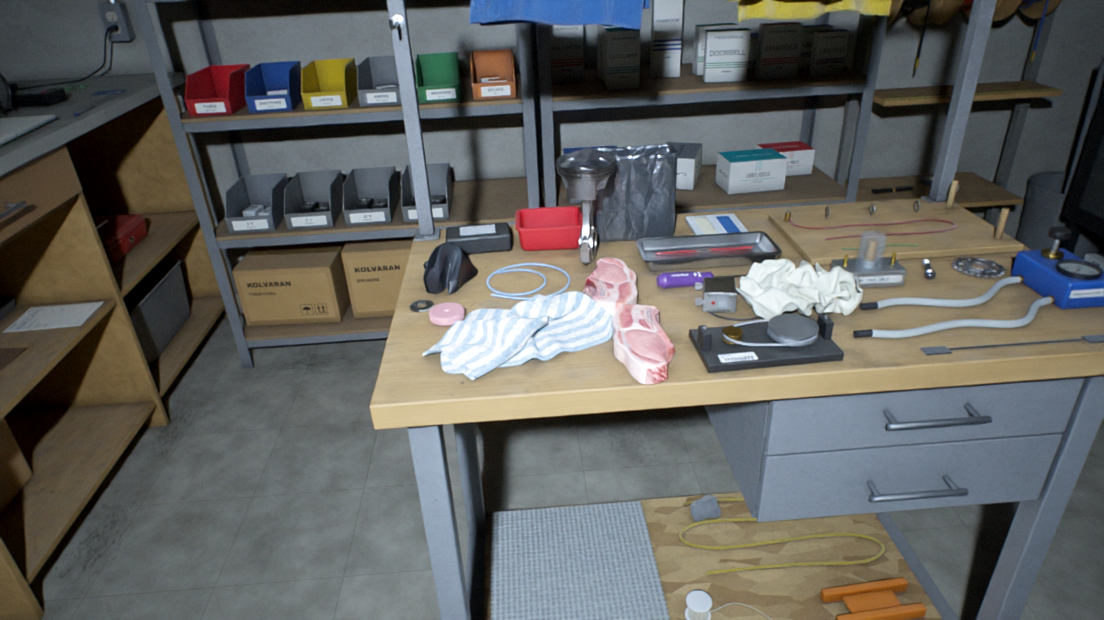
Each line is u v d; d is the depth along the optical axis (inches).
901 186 105.11
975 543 66.99
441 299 41.86
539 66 82.88
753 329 36.37
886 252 43.71
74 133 71.47
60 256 77.16
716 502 61.50
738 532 60.19
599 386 33.36
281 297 98.57
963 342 35.30
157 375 91.88
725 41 86.12
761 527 60.56
